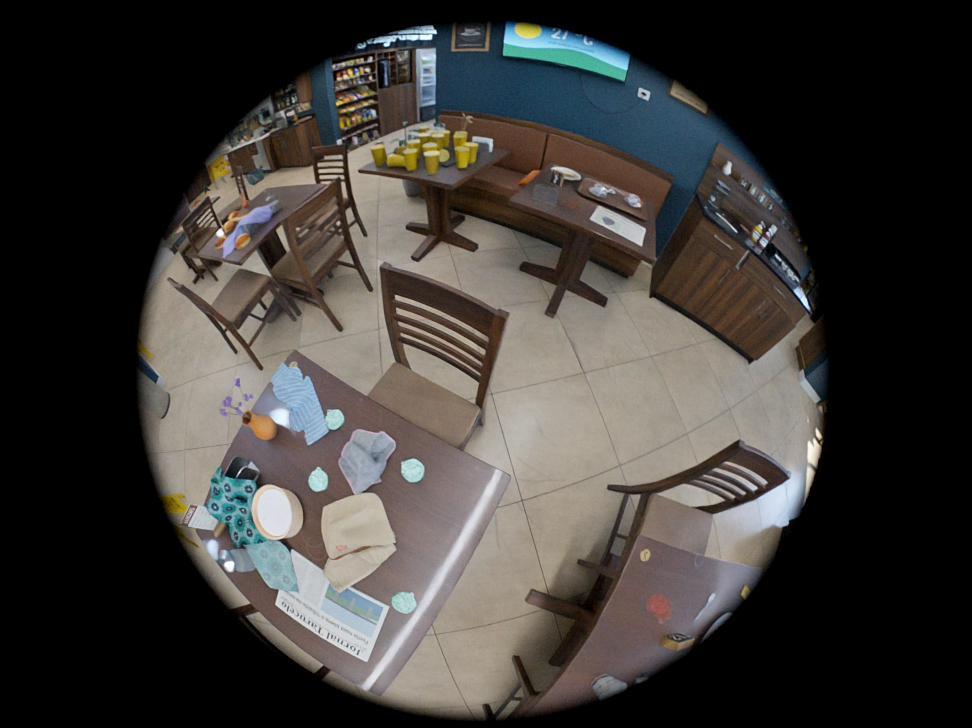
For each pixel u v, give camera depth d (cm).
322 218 160.2
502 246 216.7
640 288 207.0
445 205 183.3
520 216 209.0
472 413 102.0
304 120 248.7
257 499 50.1
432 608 48.5
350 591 47.6
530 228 214.4
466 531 58.1
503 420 149.1
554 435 146.5
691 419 153.9
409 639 43.6
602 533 121.9
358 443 65.8
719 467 64.4
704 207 125.0
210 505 43.1
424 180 132.4
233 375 149.2
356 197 254.8
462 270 200.3
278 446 63.1
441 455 66.3
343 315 176.3
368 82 268.6
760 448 143.2
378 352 164.2
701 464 68.7
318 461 62.7
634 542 57.1
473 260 206.3
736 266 132.8
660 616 45.1
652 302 200.6
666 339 183.5
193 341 159.7
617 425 150.5
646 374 167.9
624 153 150.5
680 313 198.6
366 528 55.1
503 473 65.1
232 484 49.1
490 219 230.7
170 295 188.7
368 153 330.3
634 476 136.5
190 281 197.7
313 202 101.0
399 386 105.3
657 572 52.2
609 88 112.0
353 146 340.0
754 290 132.4
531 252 215.4
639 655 38.9
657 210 169.4
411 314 178.7
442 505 60.7
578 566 113.8
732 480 66.6
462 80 148.6
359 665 36.9
